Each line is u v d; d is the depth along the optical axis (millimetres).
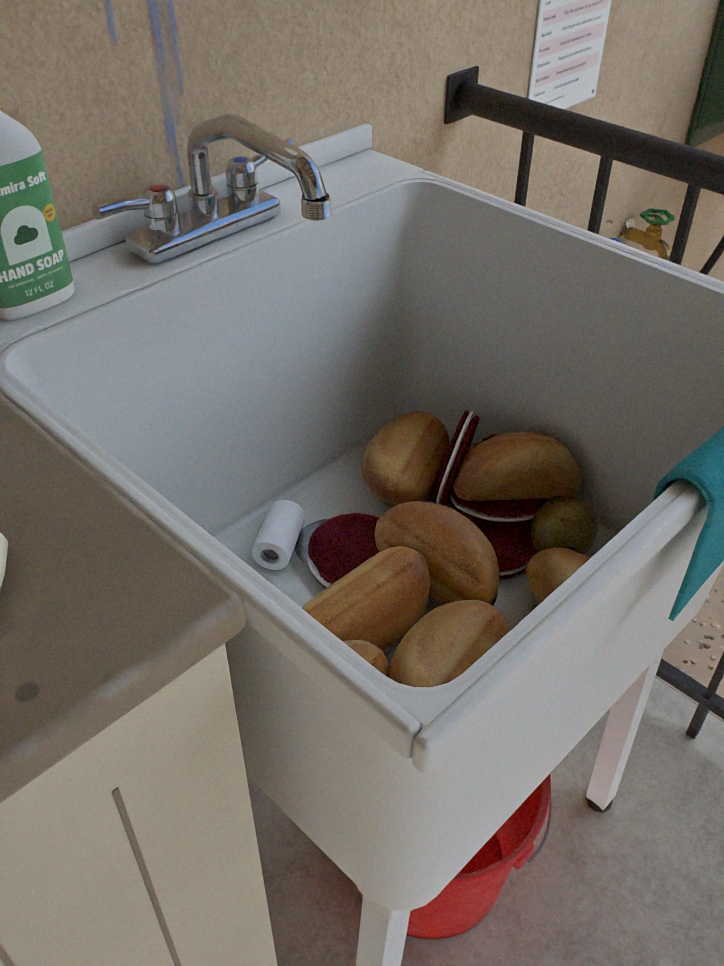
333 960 1189
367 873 704
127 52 817
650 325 897
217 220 888
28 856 470
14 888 475
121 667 452
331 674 503
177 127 893
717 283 837
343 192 990
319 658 507
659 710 1486
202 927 670
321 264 977
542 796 1105
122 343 832
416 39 1074
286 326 980
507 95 1121
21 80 761
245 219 908
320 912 1236
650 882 1268
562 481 1001
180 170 920
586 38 1318
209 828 602
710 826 1332
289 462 1087
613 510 1040
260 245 902
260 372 982
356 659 507
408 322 1128
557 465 994
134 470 912
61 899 513
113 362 835
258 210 916
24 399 694
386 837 631
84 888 525
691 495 611
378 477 1014
